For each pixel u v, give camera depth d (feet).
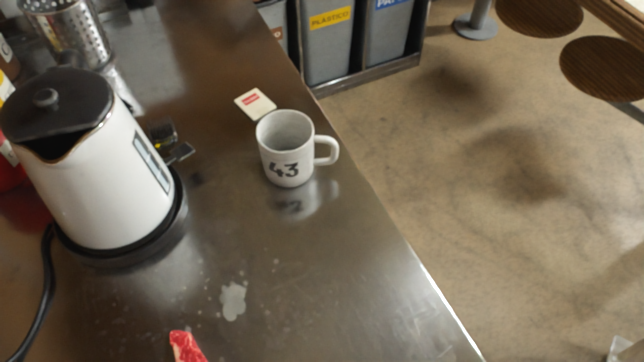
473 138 6.379
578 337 4.830
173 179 2.326
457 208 5.743
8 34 3.034
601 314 4.964
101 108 1.685
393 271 2.085
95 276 2.092
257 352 1.892
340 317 1.969
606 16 4.099
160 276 2.087
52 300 2.030
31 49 2.996
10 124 1.640
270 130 2.317
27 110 1.666
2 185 2.320
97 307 2.009
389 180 5.998
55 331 1.953
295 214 2.262
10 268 2.120
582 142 6.311
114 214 1.910
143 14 3.190
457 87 6.946
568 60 5.062
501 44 7.490
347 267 2.099
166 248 2.167
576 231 5.537
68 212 1.862
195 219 2.254
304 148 2.140
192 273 2.093
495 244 5.455
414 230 5.576
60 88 1.726
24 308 2.011
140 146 1.905
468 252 5.401
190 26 3.107
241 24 3.112
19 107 1.678
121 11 3.197
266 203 2.300
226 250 2.156
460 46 7.476
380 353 1.883
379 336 1.921
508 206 5.749
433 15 7.945
